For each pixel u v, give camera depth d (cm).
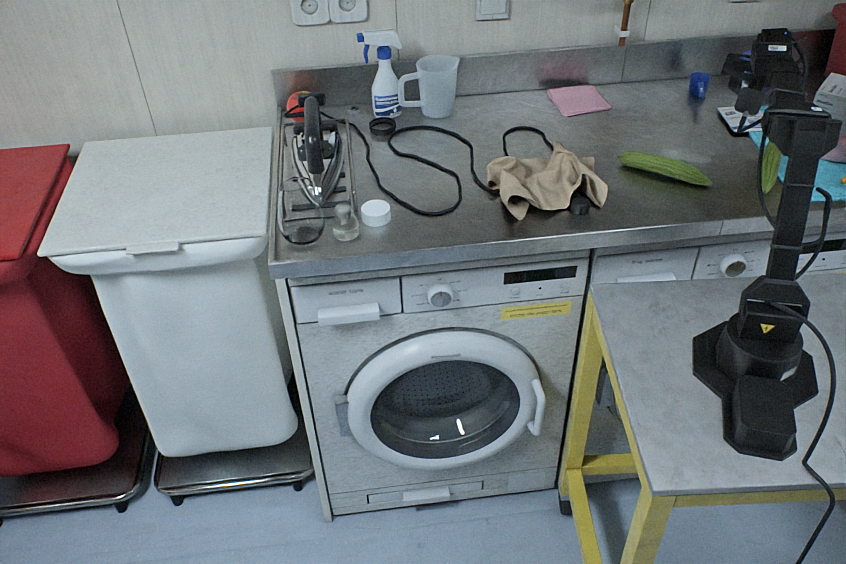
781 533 193.1
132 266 149.8
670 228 140.4
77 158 183.7
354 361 160.8
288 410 192.9
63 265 147.8
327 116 171.8
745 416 117.6
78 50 166.8
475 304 153.8
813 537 118.5
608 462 186.0
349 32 171.8
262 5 165.4
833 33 184.9
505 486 199.5
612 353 135.8
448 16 172.3
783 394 120.8
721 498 116.5
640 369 132.7
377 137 169.1
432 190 152.6
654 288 148.8
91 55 167.8
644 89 183.6
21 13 160.2
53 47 165.6
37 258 155.7
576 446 179.1
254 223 150.3
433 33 174.5
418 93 181.3
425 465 180.4
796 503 199.5
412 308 152.3
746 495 116.2
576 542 192.5
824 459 117.6
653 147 163.1
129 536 196.8
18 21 161.1
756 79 148.6
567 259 149.7
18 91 171.1
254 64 173.9
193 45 169.3
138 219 152.3
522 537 193.9
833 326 139.6
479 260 146.7
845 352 134.6
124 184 162.2
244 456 207.6
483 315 156.7
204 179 163.0
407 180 155.6
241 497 204.9
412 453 178.9
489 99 181.6
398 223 144.4
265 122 183.8
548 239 138.4
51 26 162.7
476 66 178.6
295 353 156.1
